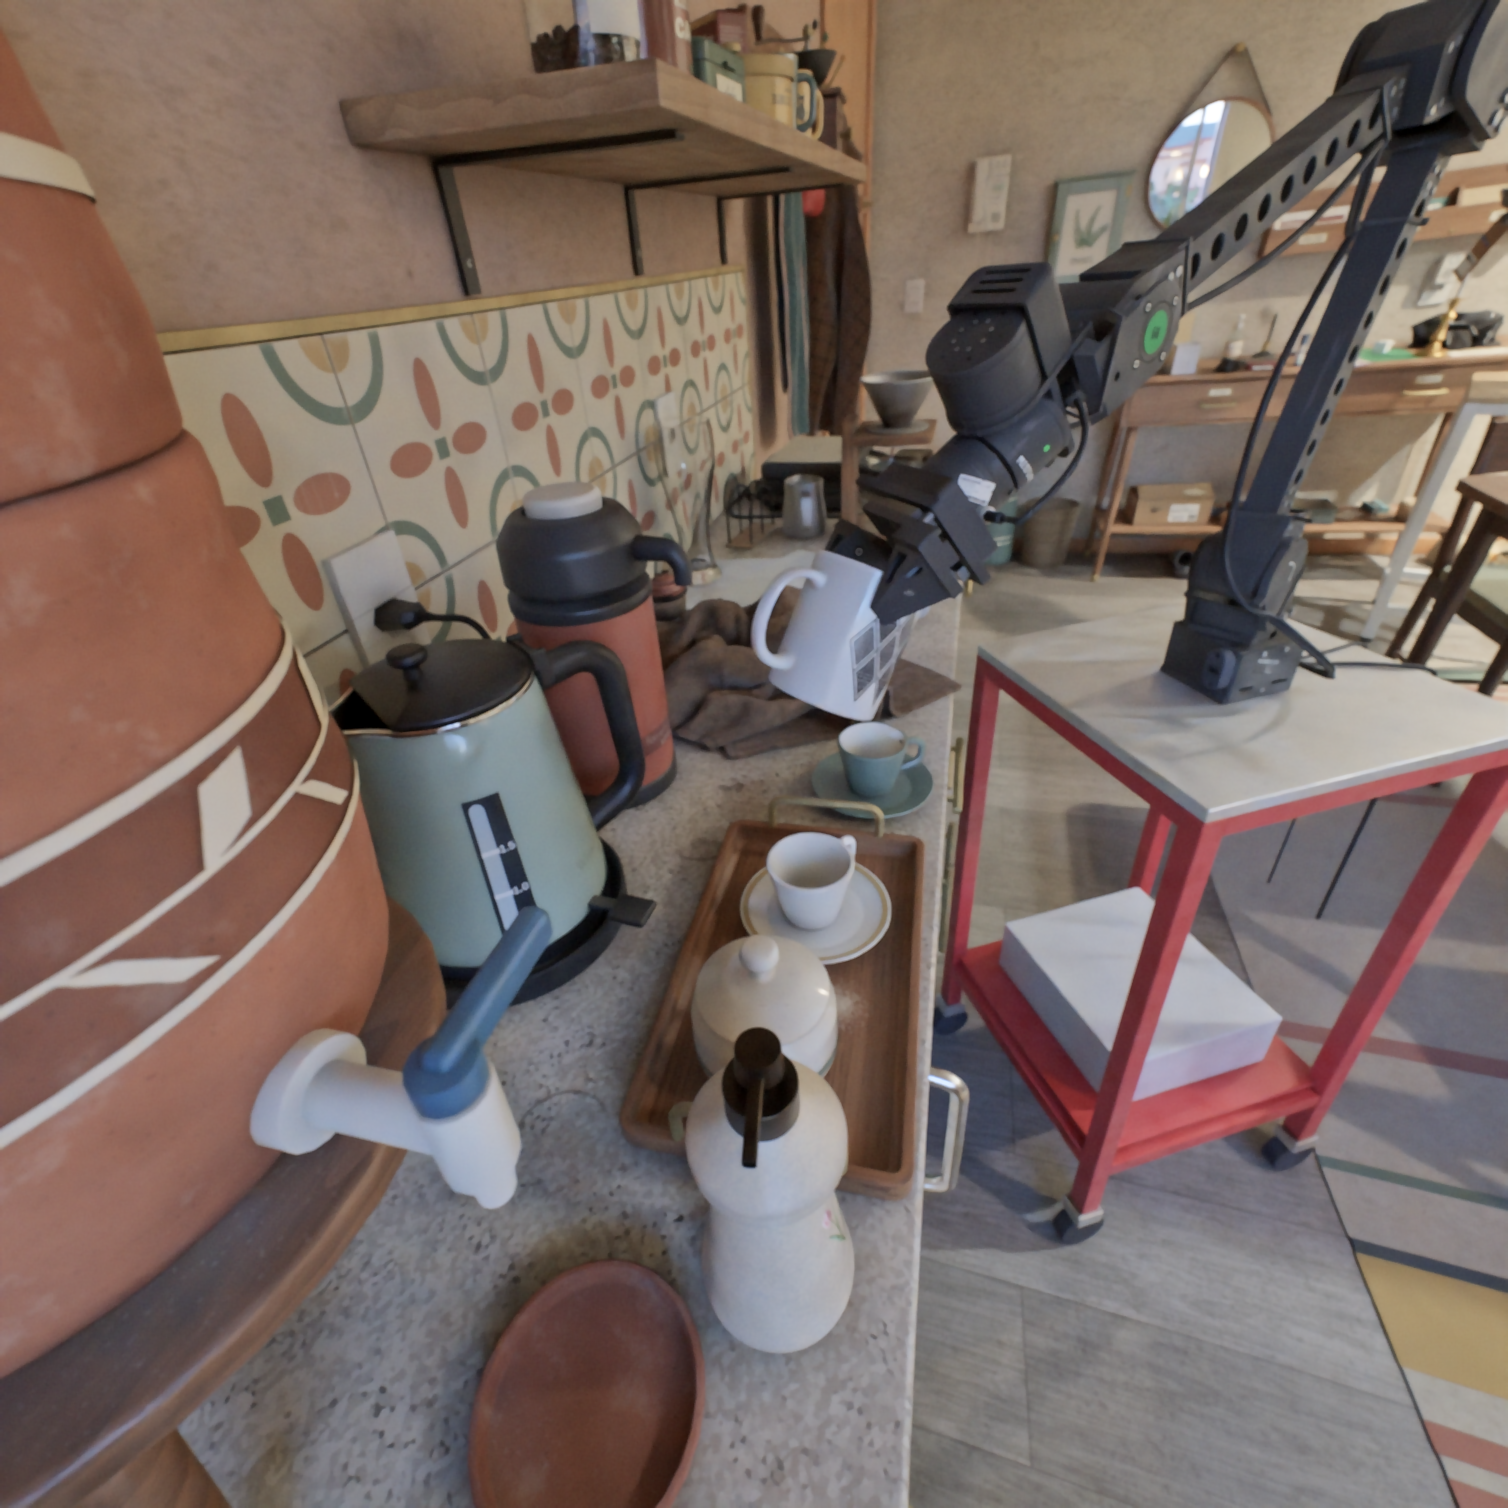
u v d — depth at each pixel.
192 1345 0.230
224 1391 0.365
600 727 0.658
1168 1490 0.956
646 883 0.623
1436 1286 1.109
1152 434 3.270
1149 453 3.310
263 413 0.520
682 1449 0.329
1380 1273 1.122
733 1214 0.295
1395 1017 1.451
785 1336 0.341
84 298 0.176
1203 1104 1.111
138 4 0.449
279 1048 0.231
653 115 0.548
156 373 0.205
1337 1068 1.094
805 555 1.268
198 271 0.484
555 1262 0.394
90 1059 0.181
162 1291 0.243
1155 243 0.502
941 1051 1.445
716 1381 0.350
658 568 1.211
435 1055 0.207
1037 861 1.858
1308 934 1.621
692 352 1.279
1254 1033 1.109
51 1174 0.184
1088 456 3.375
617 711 0.579
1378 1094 1.333
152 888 0.187
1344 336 0.722
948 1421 1.014
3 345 0.155
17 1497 0.209
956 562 0.491
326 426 0.570
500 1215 0.415
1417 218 0.689
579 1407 0.343
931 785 0.686
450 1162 0.218
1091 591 3.205
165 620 0.193
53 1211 0.188
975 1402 1.027
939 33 2.797
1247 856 1.823
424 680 0.470
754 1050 0.289
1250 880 1.758
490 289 0.760
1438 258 2.786
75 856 0.173
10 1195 0.179
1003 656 1.008
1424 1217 1.178
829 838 0.560
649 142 0.622
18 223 0.162
